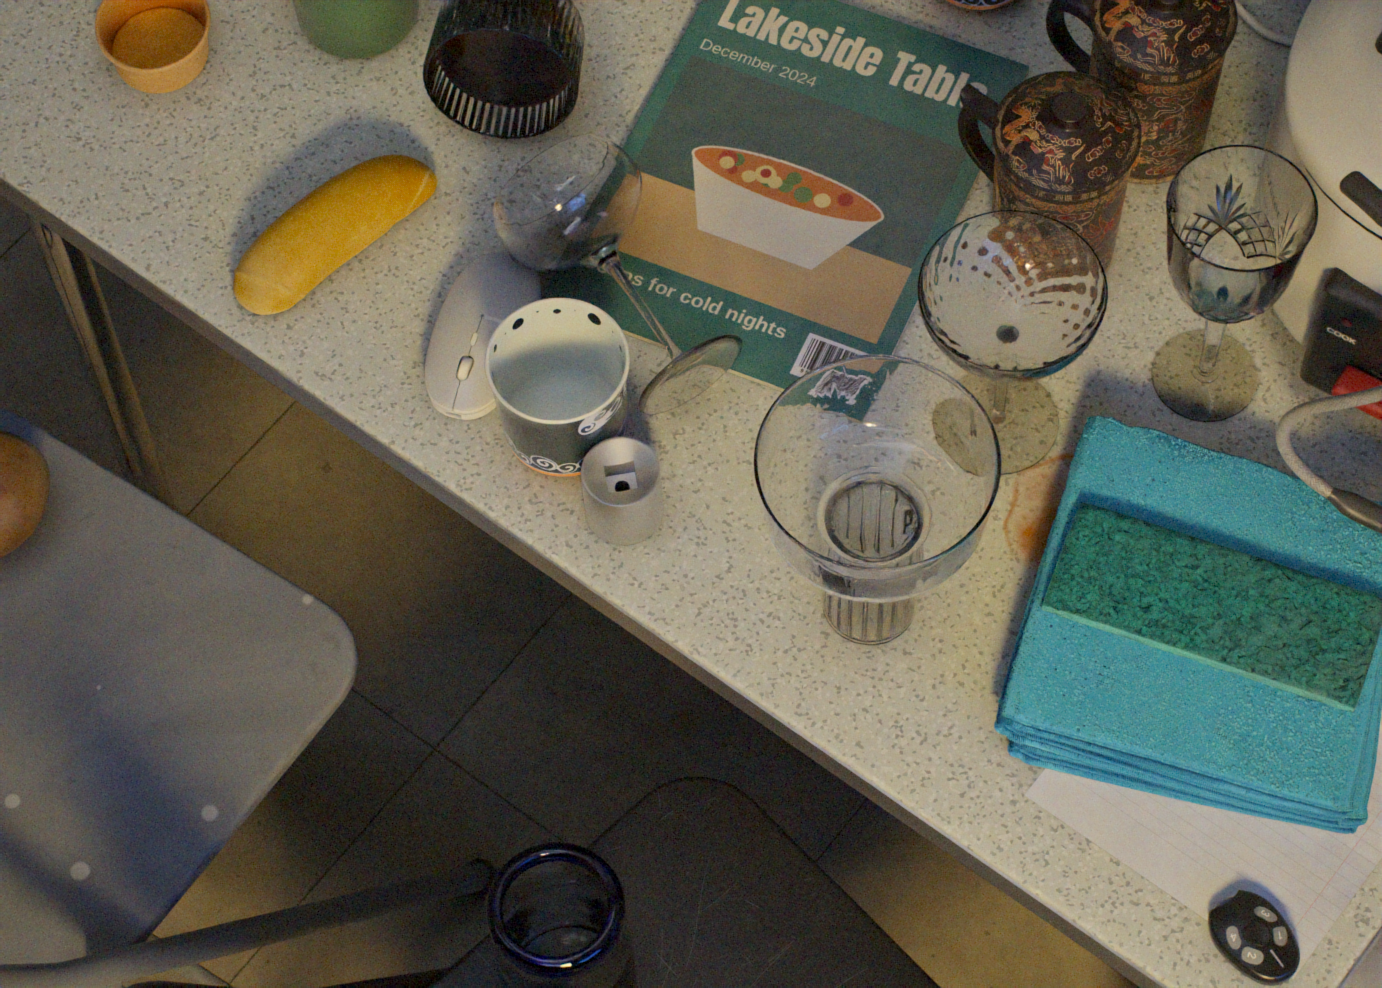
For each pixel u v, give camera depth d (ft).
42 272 9.512
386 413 6.465
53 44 6.902
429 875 8.258
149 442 8.433
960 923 8.506
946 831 6.027
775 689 6.164
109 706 7.220
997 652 6.186
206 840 7.066
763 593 6.258
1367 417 6.395
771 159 6.694
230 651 7.273
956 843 6.021
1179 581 6.102
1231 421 6.400
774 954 6.908
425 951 8.514
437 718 8.819
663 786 7.094
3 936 6.978
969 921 8.508
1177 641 6.046
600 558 6.303
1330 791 5.927
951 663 6.178
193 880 7.052
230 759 7.152
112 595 7.346
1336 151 5.894
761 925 6.939
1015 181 6.224
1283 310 6.337
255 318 6.575
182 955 6.996
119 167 6.753
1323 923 5.917
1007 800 6.046
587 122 6.770
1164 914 5.935
